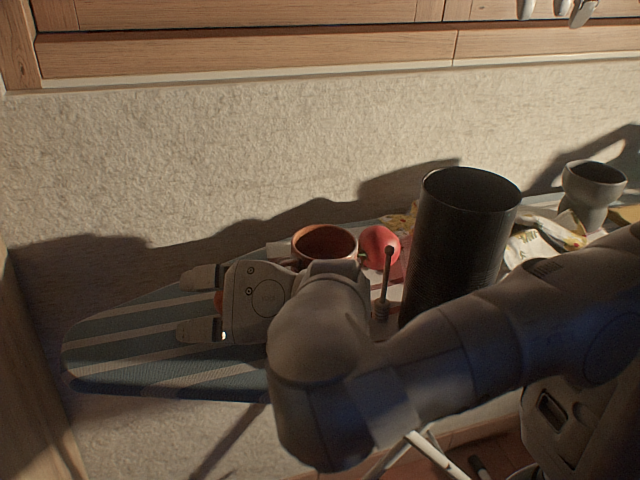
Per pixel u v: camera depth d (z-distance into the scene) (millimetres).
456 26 832
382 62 801
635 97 983
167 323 633
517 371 311
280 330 333
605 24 903
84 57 661
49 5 662
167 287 689
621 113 994
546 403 482
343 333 316
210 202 812
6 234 735
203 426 1102
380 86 797
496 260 536
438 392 291
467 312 319
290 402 285
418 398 287
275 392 294
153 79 703
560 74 896
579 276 349
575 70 901
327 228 727
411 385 288
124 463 1085
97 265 809
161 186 771
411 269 580
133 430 1039
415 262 567
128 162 734
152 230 806
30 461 692
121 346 598
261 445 1205
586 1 633
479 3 852
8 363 664
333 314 340
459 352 298
